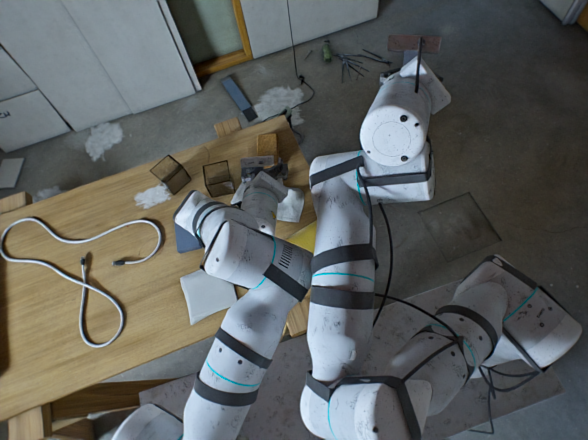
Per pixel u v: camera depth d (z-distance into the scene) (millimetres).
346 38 2601
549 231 1923
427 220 2009
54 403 1085
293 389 1078
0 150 2402
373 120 581
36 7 1840
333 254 629
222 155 1330
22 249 1230
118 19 1993
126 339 1085
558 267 1844
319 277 631
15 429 1023
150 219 1243
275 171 1209
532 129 2186
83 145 2372
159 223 1235
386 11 2685
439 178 2095
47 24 1911
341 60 2518
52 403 1081
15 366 1075
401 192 653
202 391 649
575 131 2160
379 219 2018
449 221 1997
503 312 719
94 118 2390
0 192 2266
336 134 2269
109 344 1082
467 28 2559
